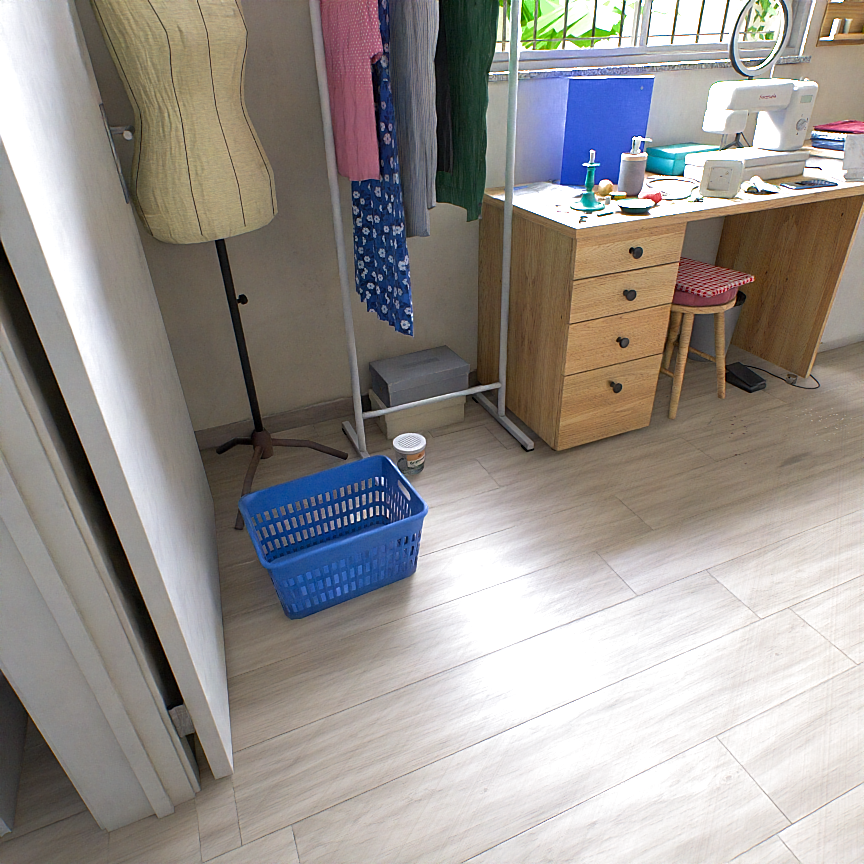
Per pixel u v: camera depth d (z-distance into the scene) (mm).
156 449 1088
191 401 2084
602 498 1879
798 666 1361
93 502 939
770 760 1187
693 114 2310
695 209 1769
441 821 1112
